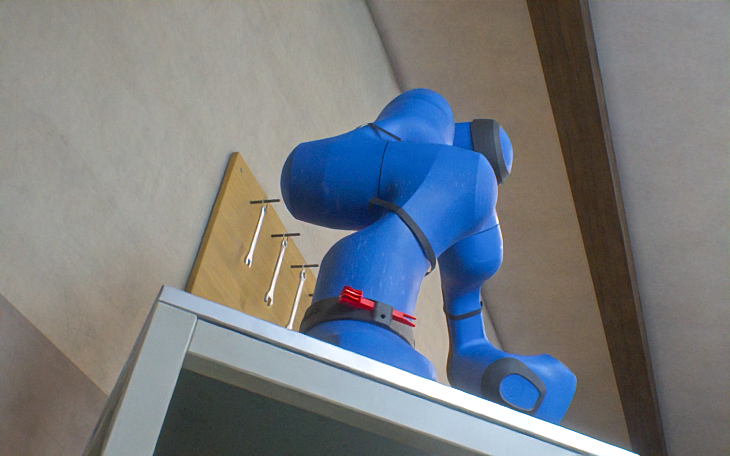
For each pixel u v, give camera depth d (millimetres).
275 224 2161
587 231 3340
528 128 3212
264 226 2108
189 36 1890
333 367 750
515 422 787
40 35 1466
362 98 2813
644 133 3137
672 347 4130
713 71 2880
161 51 1790
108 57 1630
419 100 1265
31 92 1439
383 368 765
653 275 3743
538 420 797
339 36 2666
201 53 1931
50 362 1440
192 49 1898
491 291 4029
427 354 3274
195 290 1815
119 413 663
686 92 2964
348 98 2704
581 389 4560
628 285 3553
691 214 3416
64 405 1464
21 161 1409
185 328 716
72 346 1494
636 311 3679
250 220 2047
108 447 648
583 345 4243
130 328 1643
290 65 2340
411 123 1193
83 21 1570
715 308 3846
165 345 703
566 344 4261
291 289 2221
